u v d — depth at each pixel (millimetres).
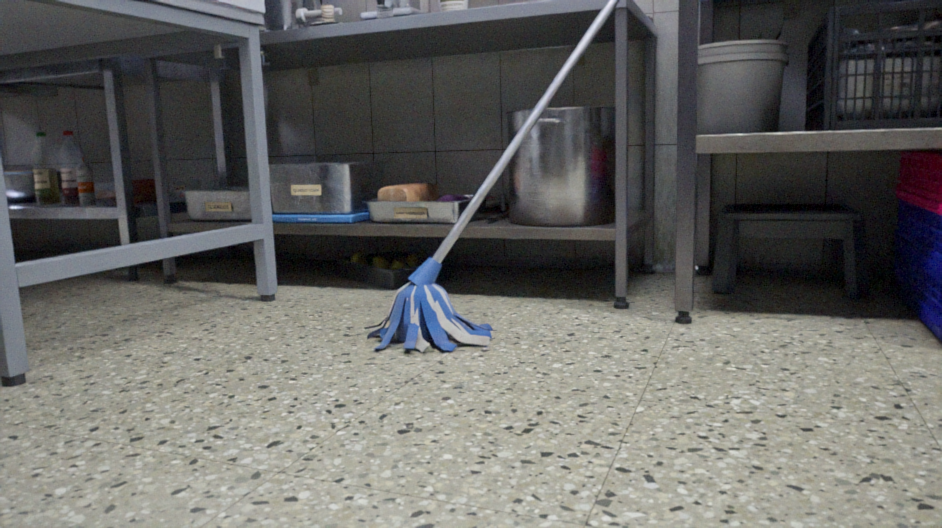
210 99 2824
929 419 1007
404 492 847
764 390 1150
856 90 1407
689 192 1536
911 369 1227
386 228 1977
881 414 1032
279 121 2717
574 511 790
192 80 2649
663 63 2162
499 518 780
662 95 2178
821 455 906
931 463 871
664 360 1328
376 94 2544
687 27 1485
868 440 945
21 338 1296
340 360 1394
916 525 733
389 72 2511
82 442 1023
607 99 2242
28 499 852
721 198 2161
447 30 1879
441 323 1476
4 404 1193
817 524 743
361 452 964
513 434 1008
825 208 1858
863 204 2017
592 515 780
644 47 2175
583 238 1771
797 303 1751
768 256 2136
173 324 1738
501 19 1744
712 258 2198
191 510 817
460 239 2510
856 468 866
